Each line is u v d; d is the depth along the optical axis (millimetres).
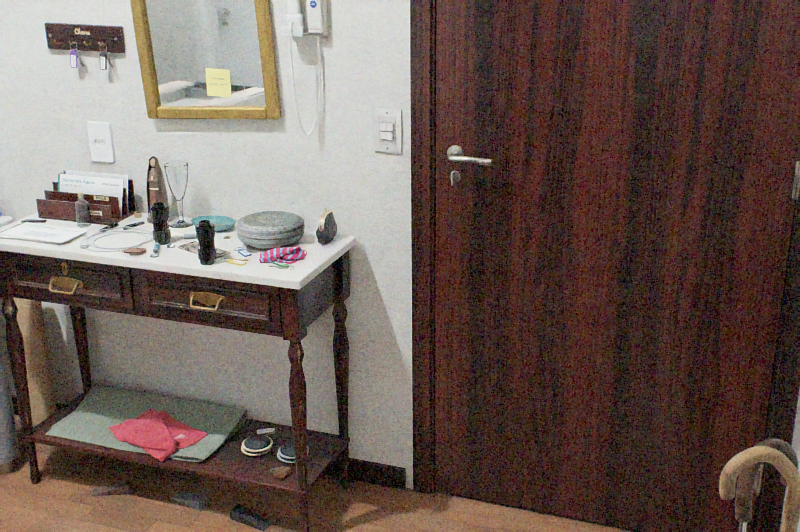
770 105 2320
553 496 2867
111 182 2935
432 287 2777
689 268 2511
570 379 2727
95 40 2873
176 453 2895
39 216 2954
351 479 3078
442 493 3004
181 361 3176
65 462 3193
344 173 2756
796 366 2485
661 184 2466
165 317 2678
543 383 2759
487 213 2650
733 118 2357
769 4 2251
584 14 2396
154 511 2933
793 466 1521
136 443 2927
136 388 3278
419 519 2881
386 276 2817
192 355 3152
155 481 3083
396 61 2596
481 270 2711
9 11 2961
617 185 2505
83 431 3030
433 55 2555
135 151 2971
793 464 1599
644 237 2525
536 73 2482
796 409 2523
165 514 2918
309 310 2626
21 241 2760
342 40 2629
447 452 2943
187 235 2759
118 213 2913
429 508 2932
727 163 2395
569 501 2854
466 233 2690
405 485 3025
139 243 2736
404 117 2640
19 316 3094
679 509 2742
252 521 2856
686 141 2411
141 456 2900
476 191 2640
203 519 2892
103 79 2927
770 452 1510
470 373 2829
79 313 3164
